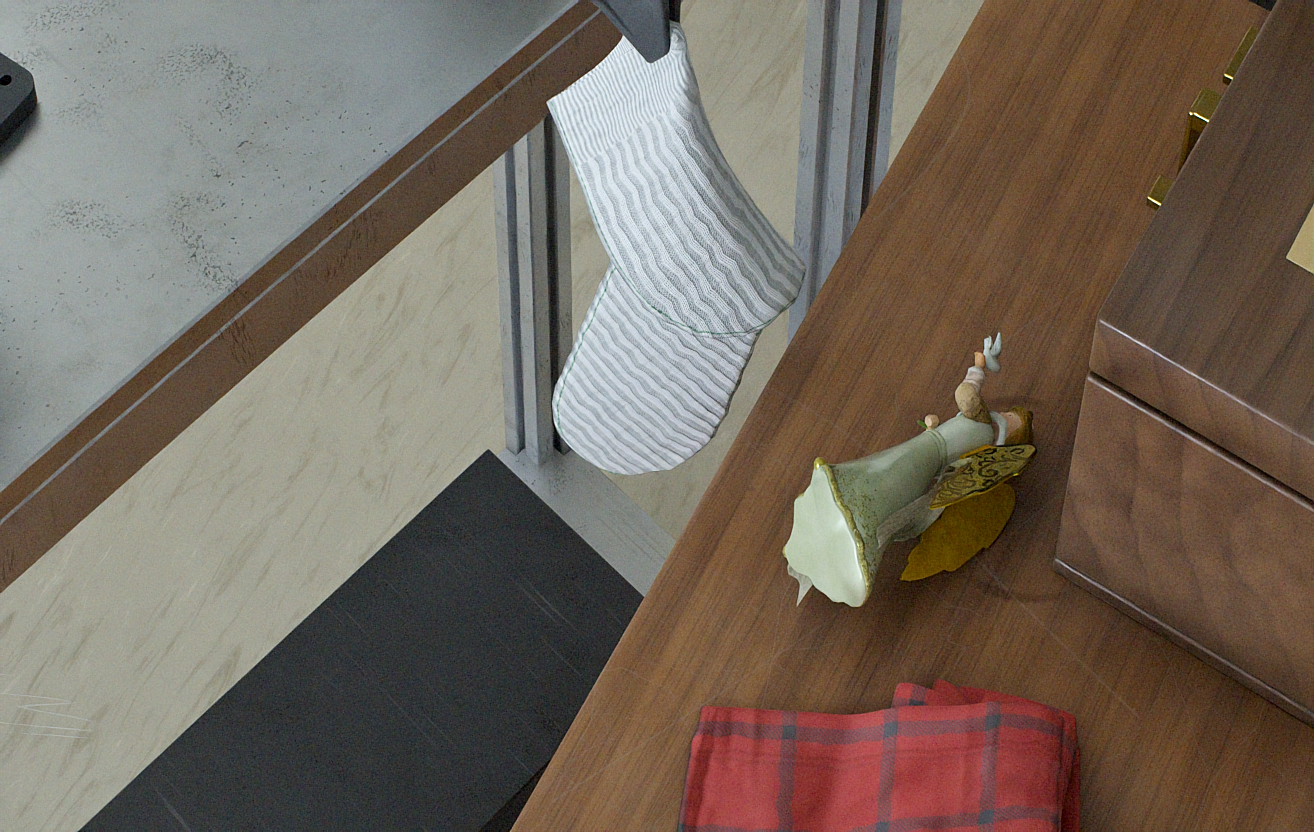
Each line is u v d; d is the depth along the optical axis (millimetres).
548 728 1751
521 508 1850
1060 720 1002
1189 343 954
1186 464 978
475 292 2294
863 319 1137
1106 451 1001
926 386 1117
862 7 1427
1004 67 1222
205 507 2164
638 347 1124
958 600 1057
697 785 1006
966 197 1177
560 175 1821
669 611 1053
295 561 2135
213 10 1205
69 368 1087
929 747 1001
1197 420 960
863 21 1436
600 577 1819
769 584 1060
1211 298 967
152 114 1168
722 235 1041
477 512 1848
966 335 1132
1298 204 993
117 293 1110
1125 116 1206
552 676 1774
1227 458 963
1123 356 965
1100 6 1246
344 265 1172
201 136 1161
